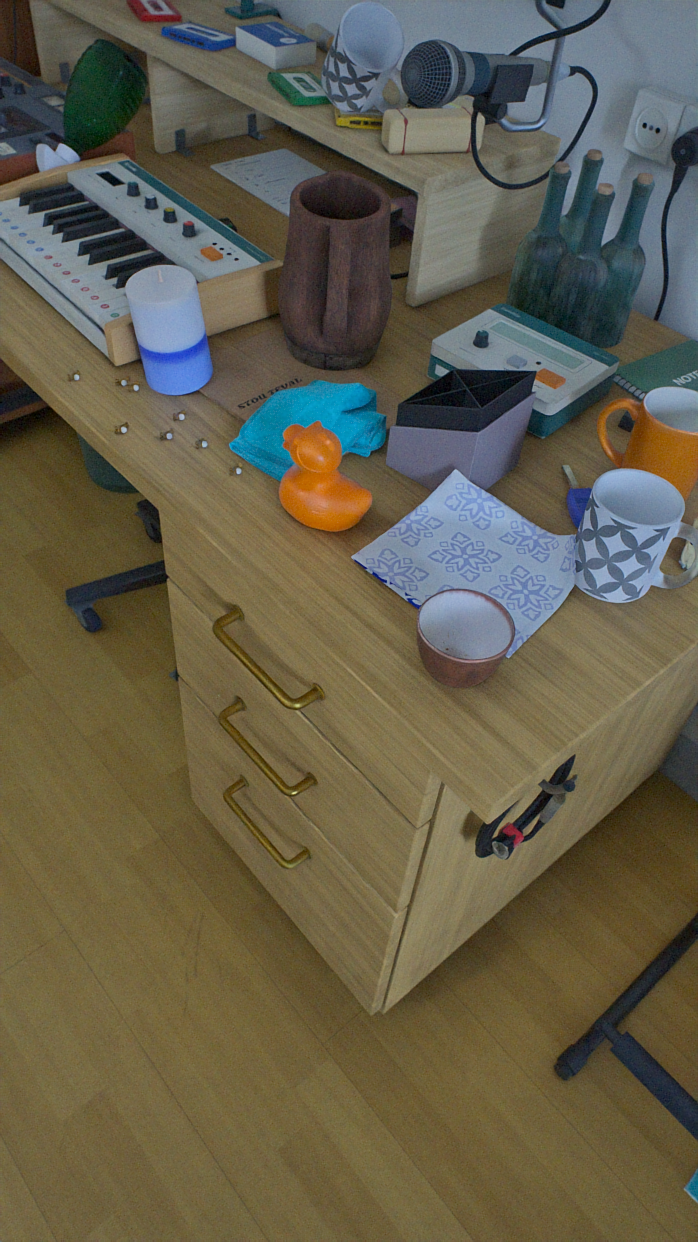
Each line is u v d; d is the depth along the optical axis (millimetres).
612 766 1229
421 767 755
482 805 670
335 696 822
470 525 866
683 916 1401
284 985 1290
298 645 833
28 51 1646
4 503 1959
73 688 1628
